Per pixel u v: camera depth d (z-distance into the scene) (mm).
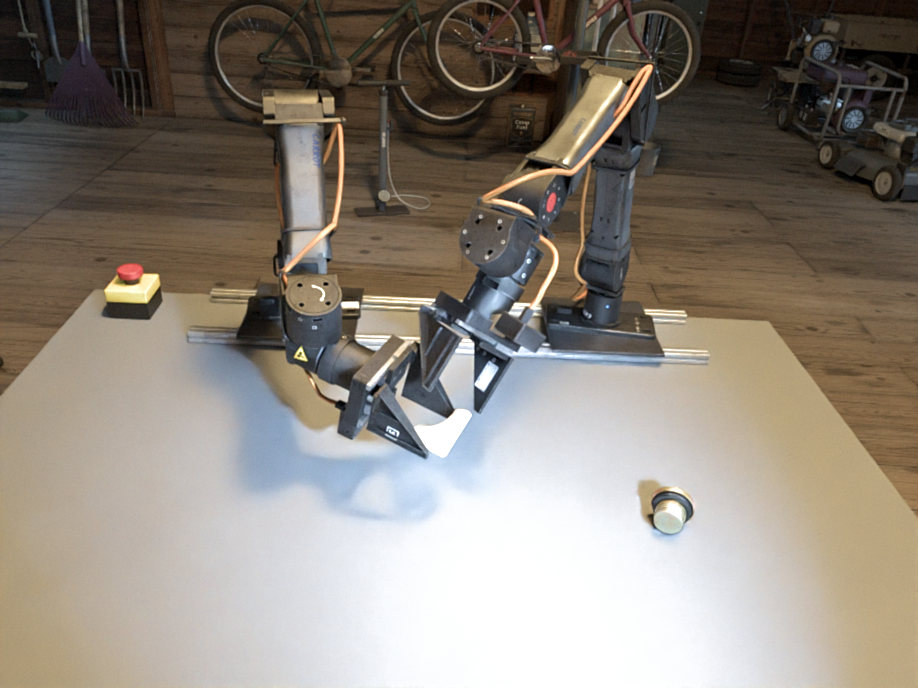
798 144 5286
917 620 815
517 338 826
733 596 828
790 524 933
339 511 902
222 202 3618
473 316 850
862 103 5054
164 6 4503
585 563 856
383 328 1286
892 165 4249
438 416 1079
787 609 817
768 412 1143
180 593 783
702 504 954
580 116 937
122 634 736
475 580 824
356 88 4736
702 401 1157
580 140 912
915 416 2413
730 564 869
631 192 1123
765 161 4855
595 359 1239
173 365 1147
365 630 759
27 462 939
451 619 778
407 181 4056
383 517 898
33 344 2440
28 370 1111
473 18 4234
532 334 836
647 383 1191
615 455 1029
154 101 4794
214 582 798
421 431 876
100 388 1084
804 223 3901
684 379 1208
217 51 4348
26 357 2373
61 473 926
